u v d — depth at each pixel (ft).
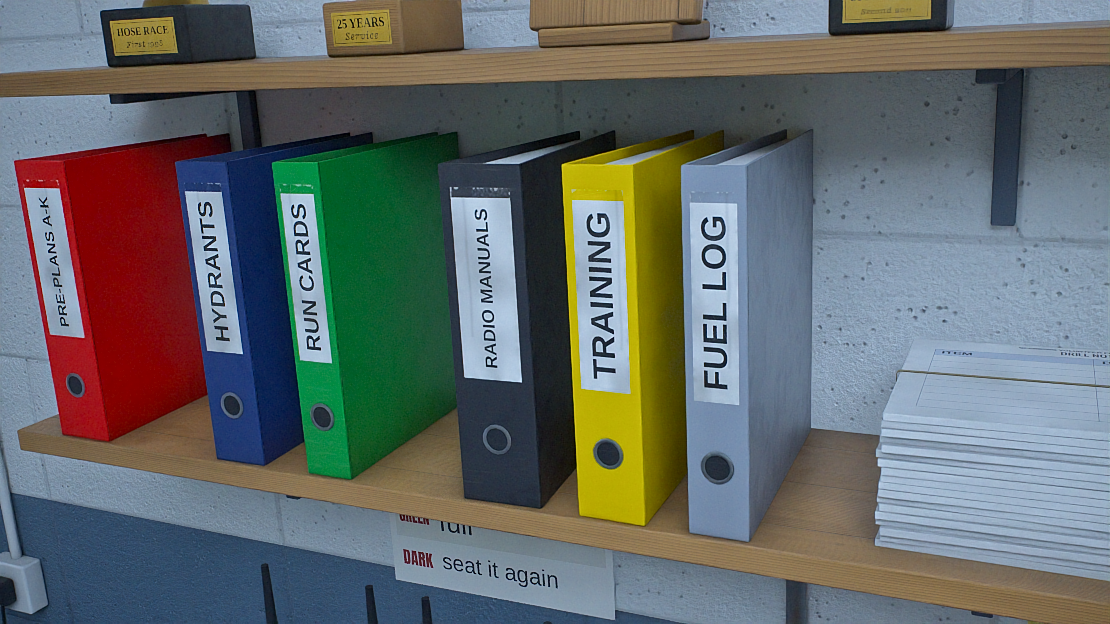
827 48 2.506
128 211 3.819
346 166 3.241
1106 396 2.696
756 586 3.835
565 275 3.195
